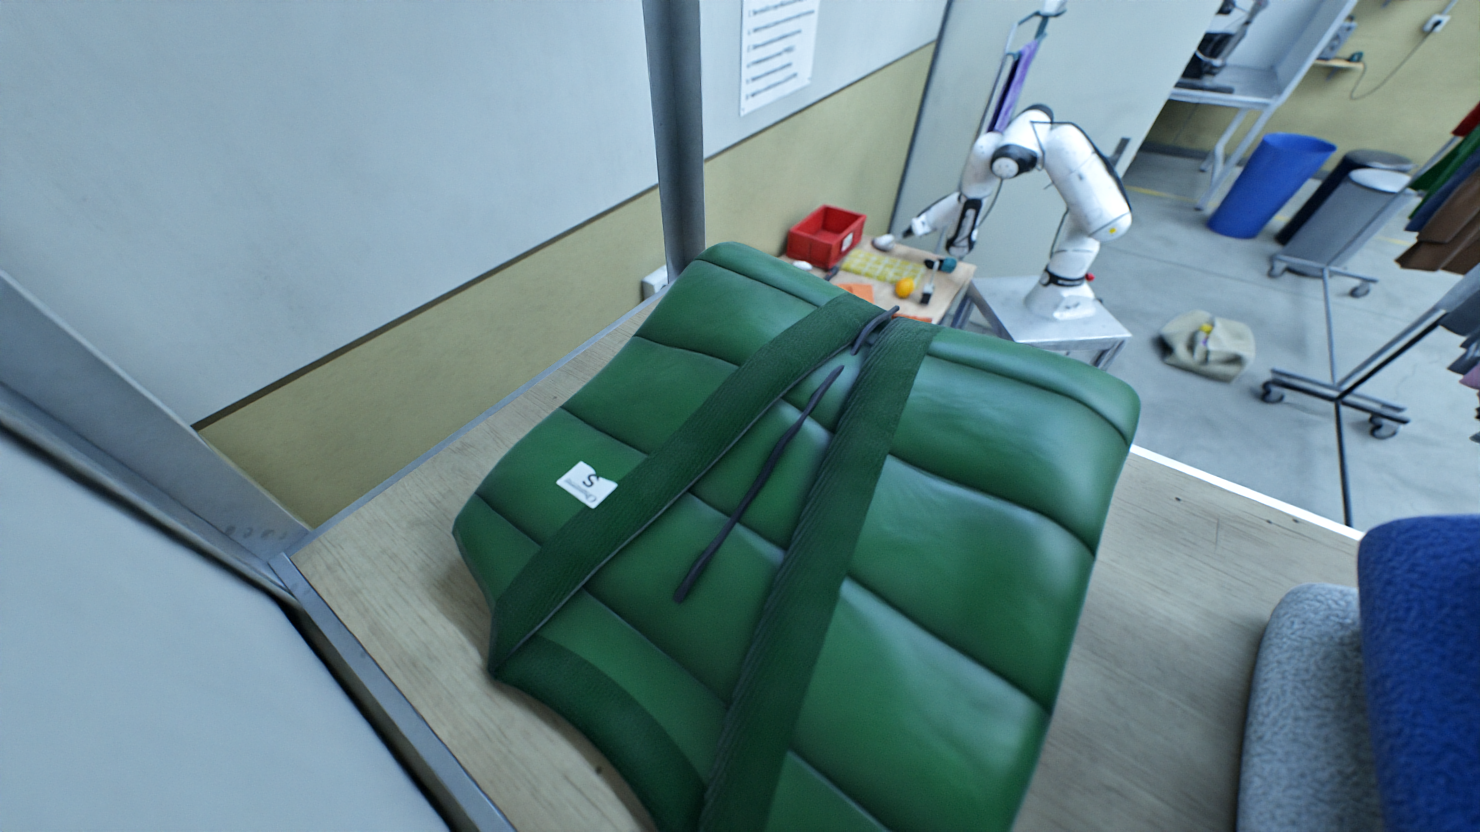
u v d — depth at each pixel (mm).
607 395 371
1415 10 3712
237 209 704
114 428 267
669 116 482
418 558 360
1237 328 2873
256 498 338
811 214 2075
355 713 301
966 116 2573
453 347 1072
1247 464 2400
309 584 351
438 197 912
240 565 362
